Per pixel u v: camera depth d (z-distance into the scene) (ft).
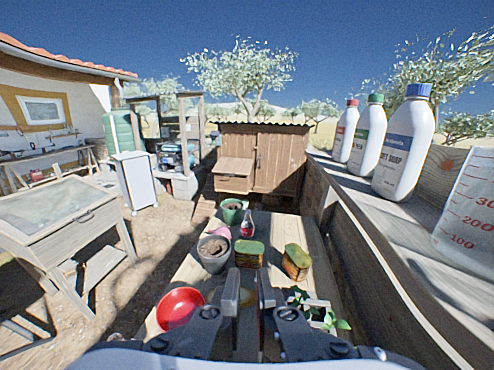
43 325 2.668
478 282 0.328
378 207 0.730
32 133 8.501
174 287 1.448
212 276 1.596
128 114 8.338
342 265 1.742
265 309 0.206
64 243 2.451
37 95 8.450
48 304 3.016
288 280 1.549
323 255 1.850
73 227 2.641
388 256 0.477
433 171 0.739
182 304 1.228
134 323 2.998
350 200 0.837
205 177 10.504
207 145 9.875
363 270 1.313
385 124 0.987
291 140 5.729
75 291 2.590
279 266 1.724
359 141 1.123
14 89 7.493
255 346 0.990
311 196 5.146
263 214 2.738
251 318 1.199
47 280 3.094
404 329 0.741
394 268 0.435
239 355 0.932
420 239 0.485
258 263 1.637
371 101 1.021
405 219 0.616
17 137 7.819
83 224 2.853
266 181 6.525
